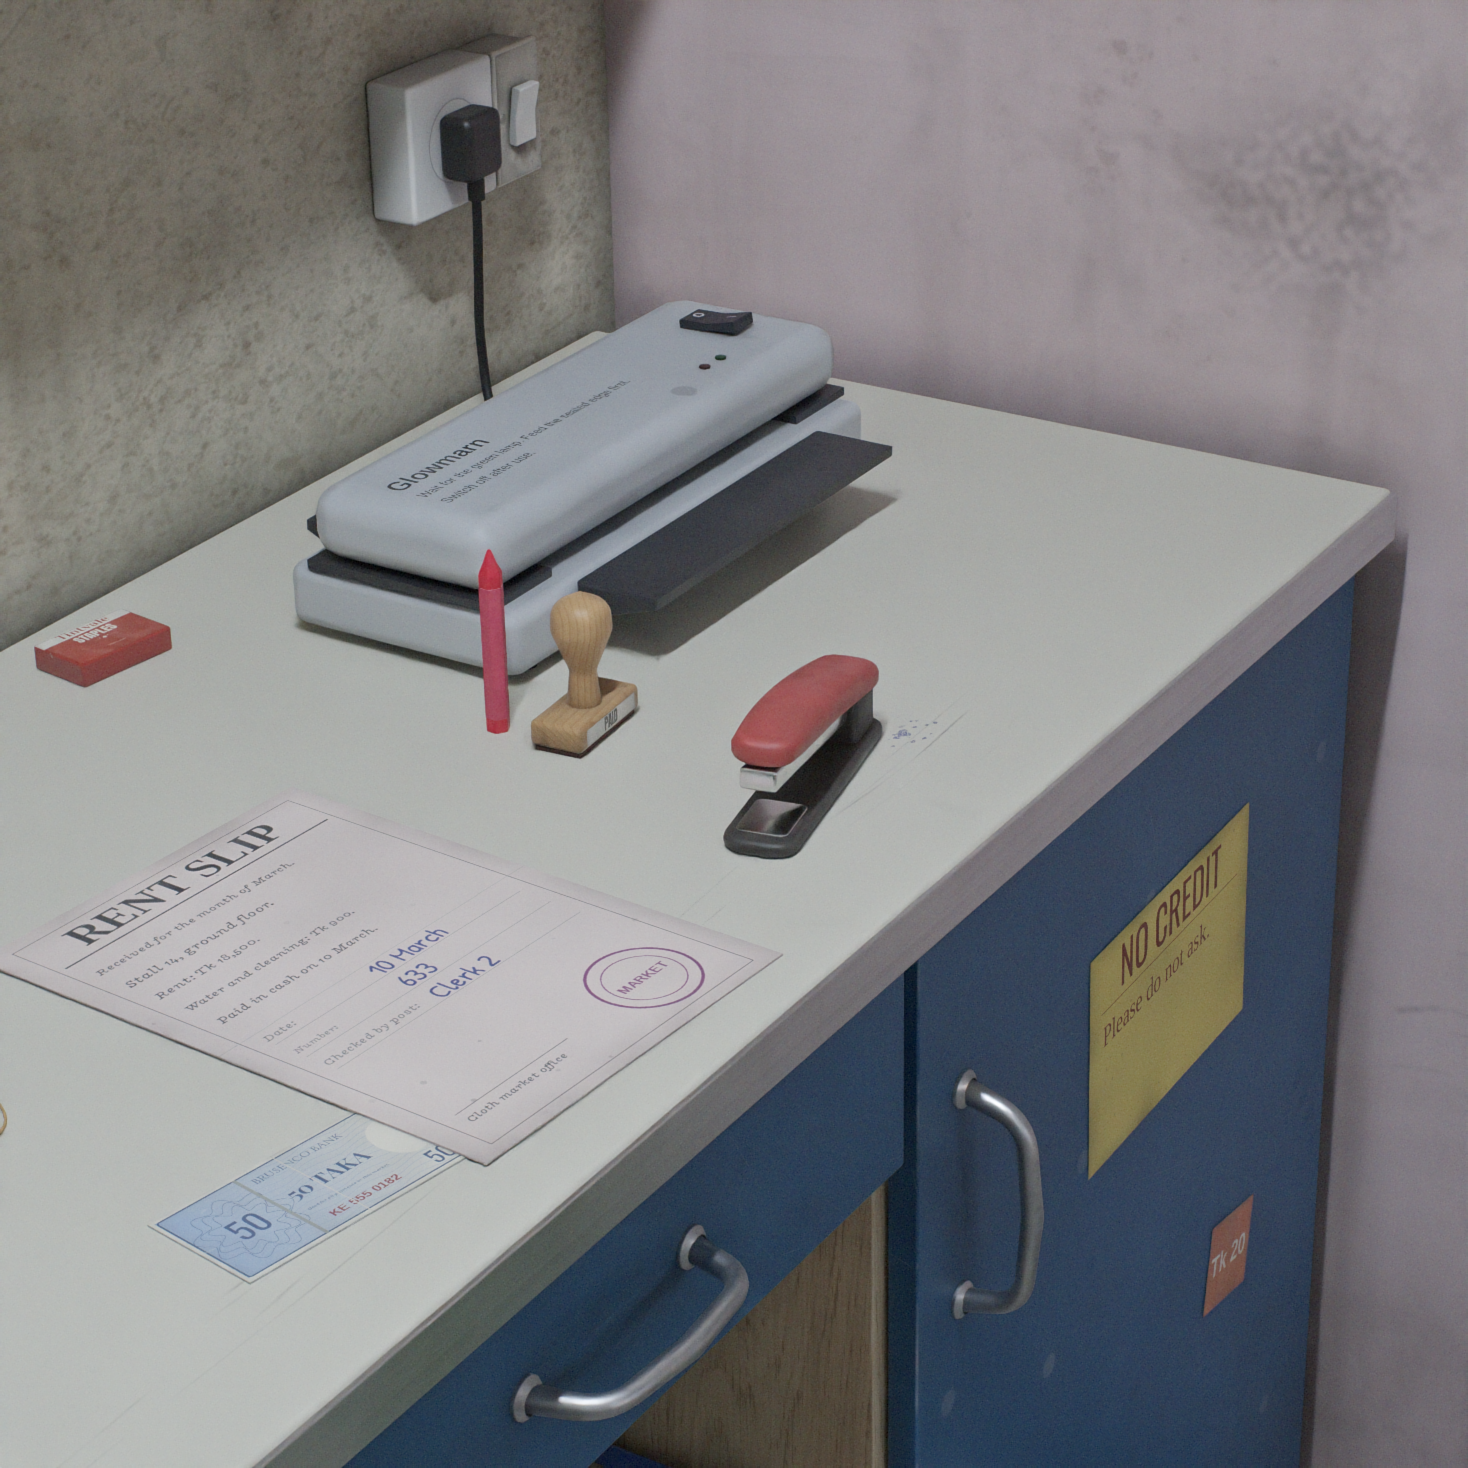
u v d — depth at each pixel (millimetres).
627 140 2343
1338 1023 2314
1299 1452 2426
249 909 1677
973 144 2206
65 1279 1415
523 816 1759
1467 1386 2371
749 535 1957
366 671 1911
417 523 1879
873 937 1650
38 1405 1342
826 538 2058
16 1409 1340
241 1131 1509
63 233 1921
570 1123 1510
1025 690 1875
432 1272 1415
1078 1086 1952
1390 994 2284
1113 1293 2065
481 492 1899
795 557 2035
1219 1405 2265
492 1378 1484
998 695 1870
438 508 1882
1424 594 2160
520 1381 1503
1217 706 2003
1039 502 2100
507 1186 1468
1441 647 2168
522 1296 1444
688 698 1874
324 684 1897
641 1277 1575
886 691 1877
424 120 2120
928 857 1713
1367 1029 2304
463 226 2233
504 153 2197
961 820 1746
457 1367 1458
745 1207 1645
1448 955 2250
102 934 1658
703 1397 1929
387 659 1924
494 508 1880
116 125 1938
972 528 2067
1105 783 1834
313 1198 1461
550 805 1769
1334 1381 2429
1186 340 2180
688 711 1860
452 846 1730
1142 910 1973
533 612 1880
